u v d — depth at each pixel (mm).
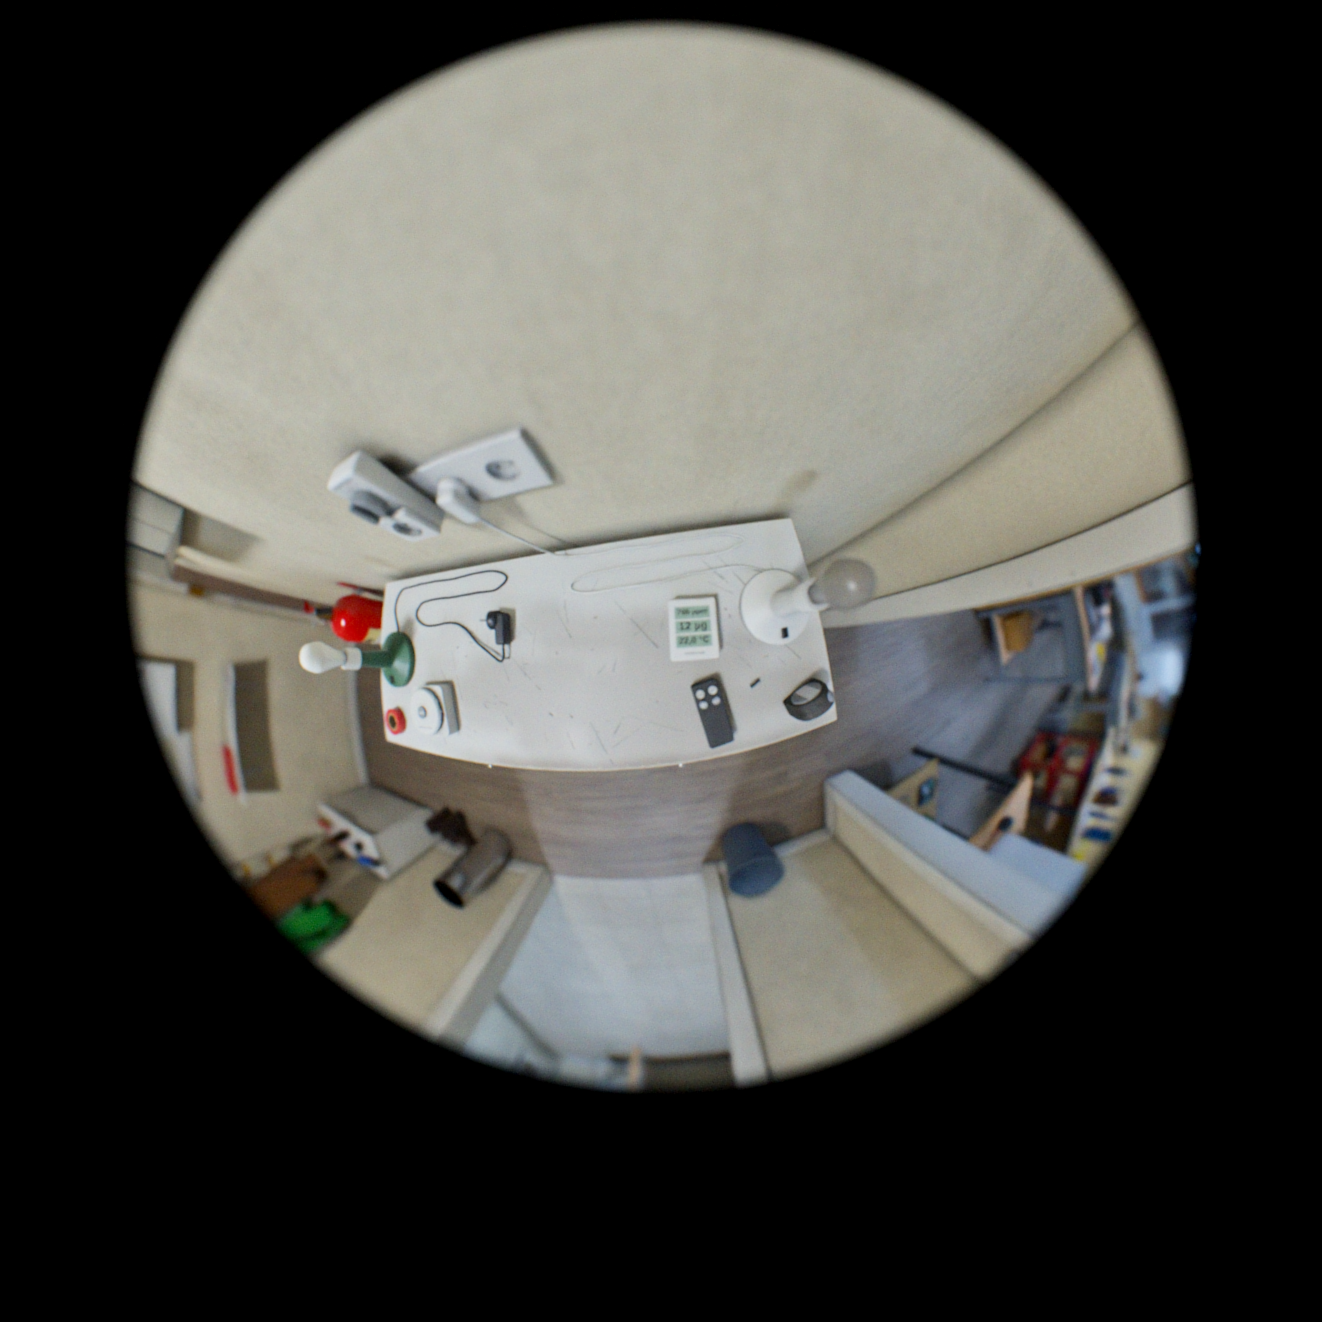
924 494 449
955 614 1147
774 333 136
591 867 767
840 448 277
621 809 909
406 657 353
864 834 534
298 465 101
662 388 182
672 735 341
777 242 73
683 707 355
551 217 54
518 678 368
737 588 413
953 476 358
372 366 83
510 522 341
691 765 990
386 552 323
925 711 966
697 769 982
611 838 844
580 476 277
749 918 401
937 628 1130
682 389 185
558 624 398
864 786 731
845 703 1046
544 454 230
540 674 371
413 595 414
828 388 184
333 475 117
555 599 412
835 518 537
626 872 761
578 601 411
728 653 380
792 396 196
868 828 516
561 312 108
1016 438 184
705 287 105
